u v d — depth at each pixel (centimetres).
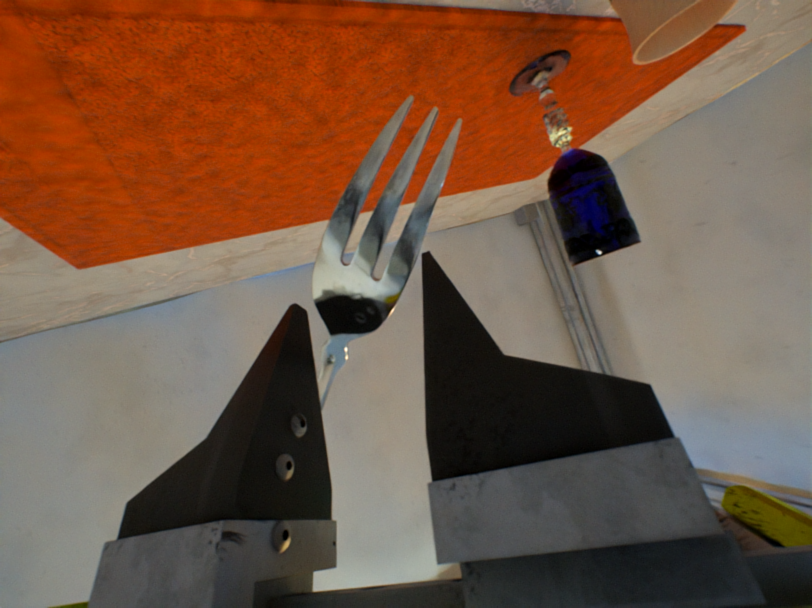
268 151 29.1
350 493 67.3
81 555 52.0
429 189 10.0
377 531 67.5
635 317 79.3
